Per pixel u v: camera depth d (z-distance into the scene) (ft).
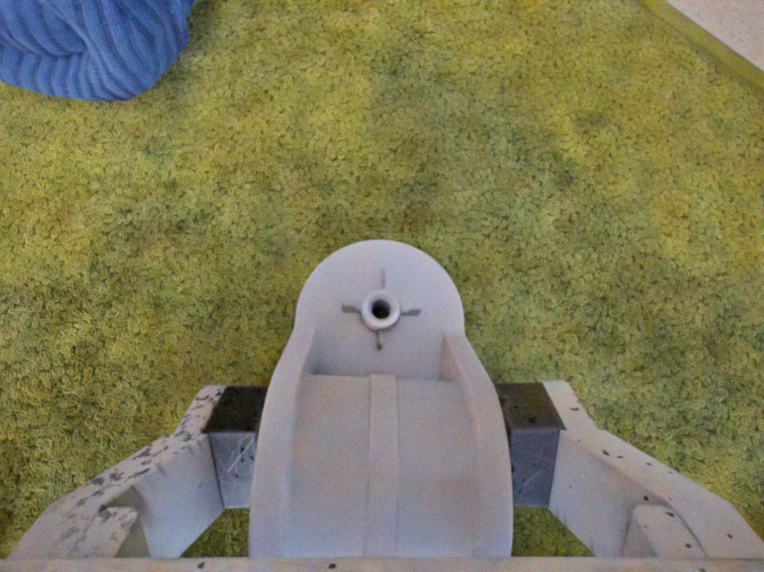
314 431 0.281
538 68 0.498
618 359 0.417
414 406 0.297
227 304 0.419
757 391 0.414
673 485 0.230
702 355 0.421
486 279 0.433
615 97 0.492
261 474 0.259
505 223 0.449
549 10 0.520
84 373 0.398
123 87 0.426
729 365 0.419
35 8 0.369
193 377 0.400
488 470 0.264
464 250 0.439
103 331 0.408
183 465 0.268
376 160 0.462
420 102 0.482
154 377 0.399
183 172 0.452
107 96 0.438
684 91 0.497
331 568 0.170
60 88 0.433
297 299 0.420
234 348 0.408
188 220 0.439
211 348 0.408
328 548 0.267
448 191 0.456
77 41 0.401
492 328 0.420
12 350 0.402
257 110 0.473
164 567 0.173
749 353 0.423
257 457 0.262
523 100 0.487
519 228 0.448
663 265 0.443
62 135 0.458
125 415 0.390
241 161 0.457
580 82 0.495
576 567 0.168
